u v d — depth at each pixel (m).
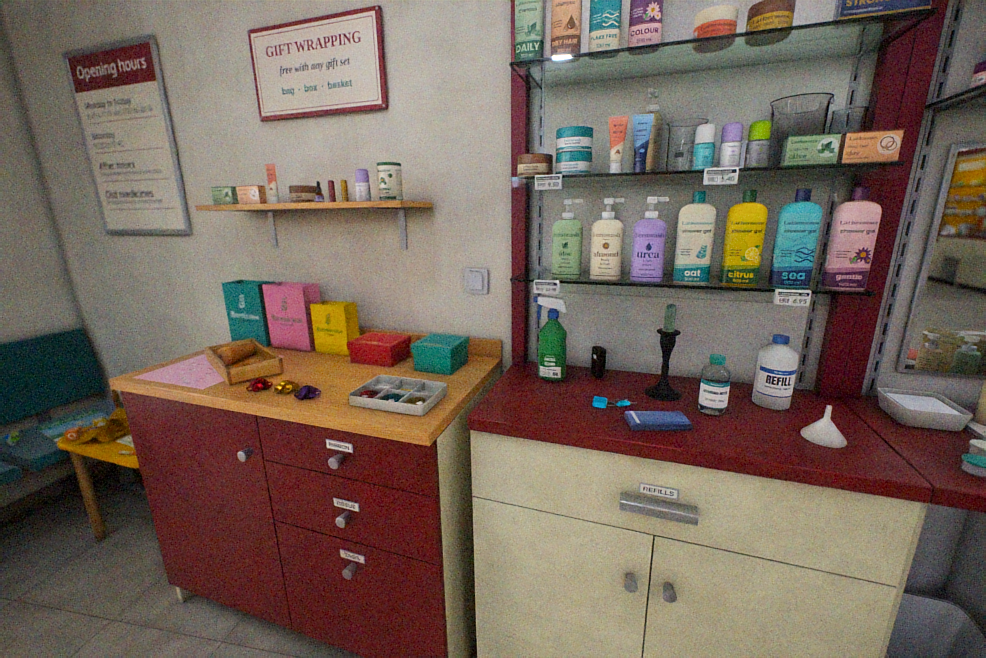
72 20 1.699
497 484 1.056
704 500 0.895
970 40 0.890
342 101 1.391
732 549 0.901
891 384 1.084
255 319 1.558
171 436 1.284
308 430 1.089
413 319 1.525
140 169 1.762
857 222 0.873
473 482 1.078
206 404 1.164
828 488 0.810
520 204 1.240
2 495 1.934
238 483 1.235
